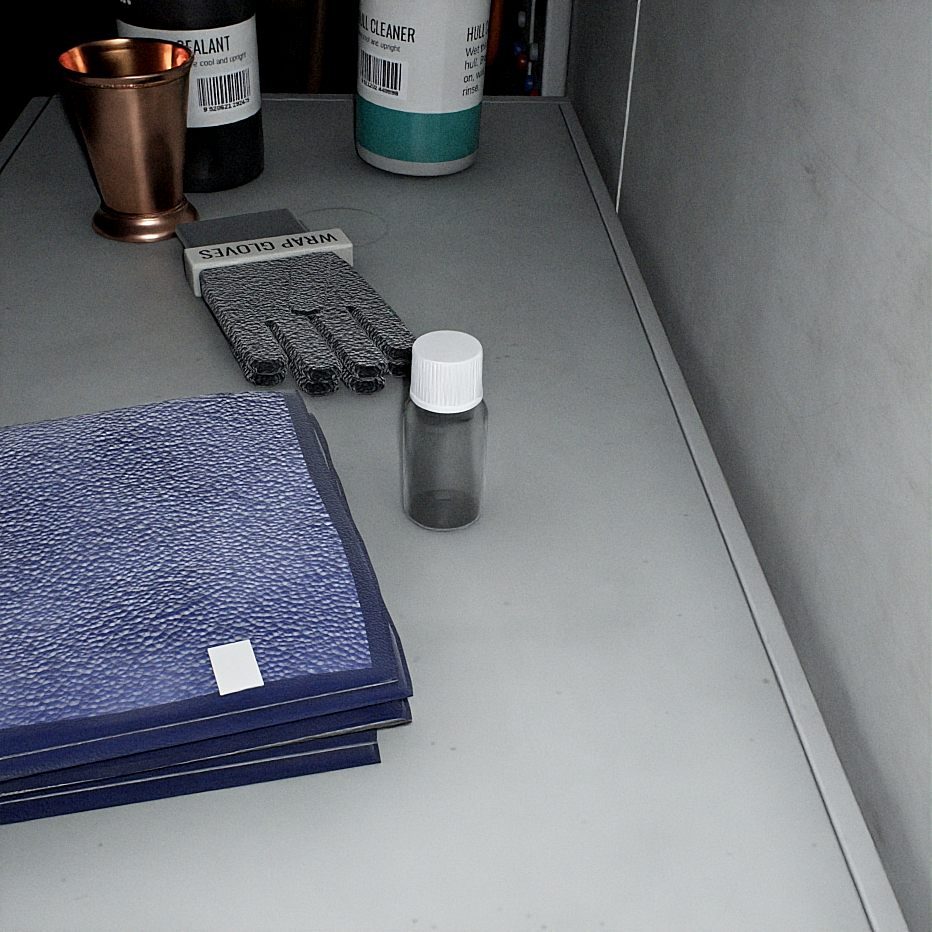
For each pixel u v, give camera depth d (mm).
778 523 532
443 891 382
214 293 676
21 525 463
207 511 475
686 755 432
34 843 392
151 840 395
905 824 404
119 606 426
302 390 622
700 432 607
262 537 462
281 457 505
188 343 665
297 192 846
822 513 478
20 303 698
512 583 507
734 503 559
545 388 638
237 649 407
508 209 833
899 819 409
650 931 373
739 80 583
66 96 999
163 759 397
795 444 509
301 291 676
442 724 440
